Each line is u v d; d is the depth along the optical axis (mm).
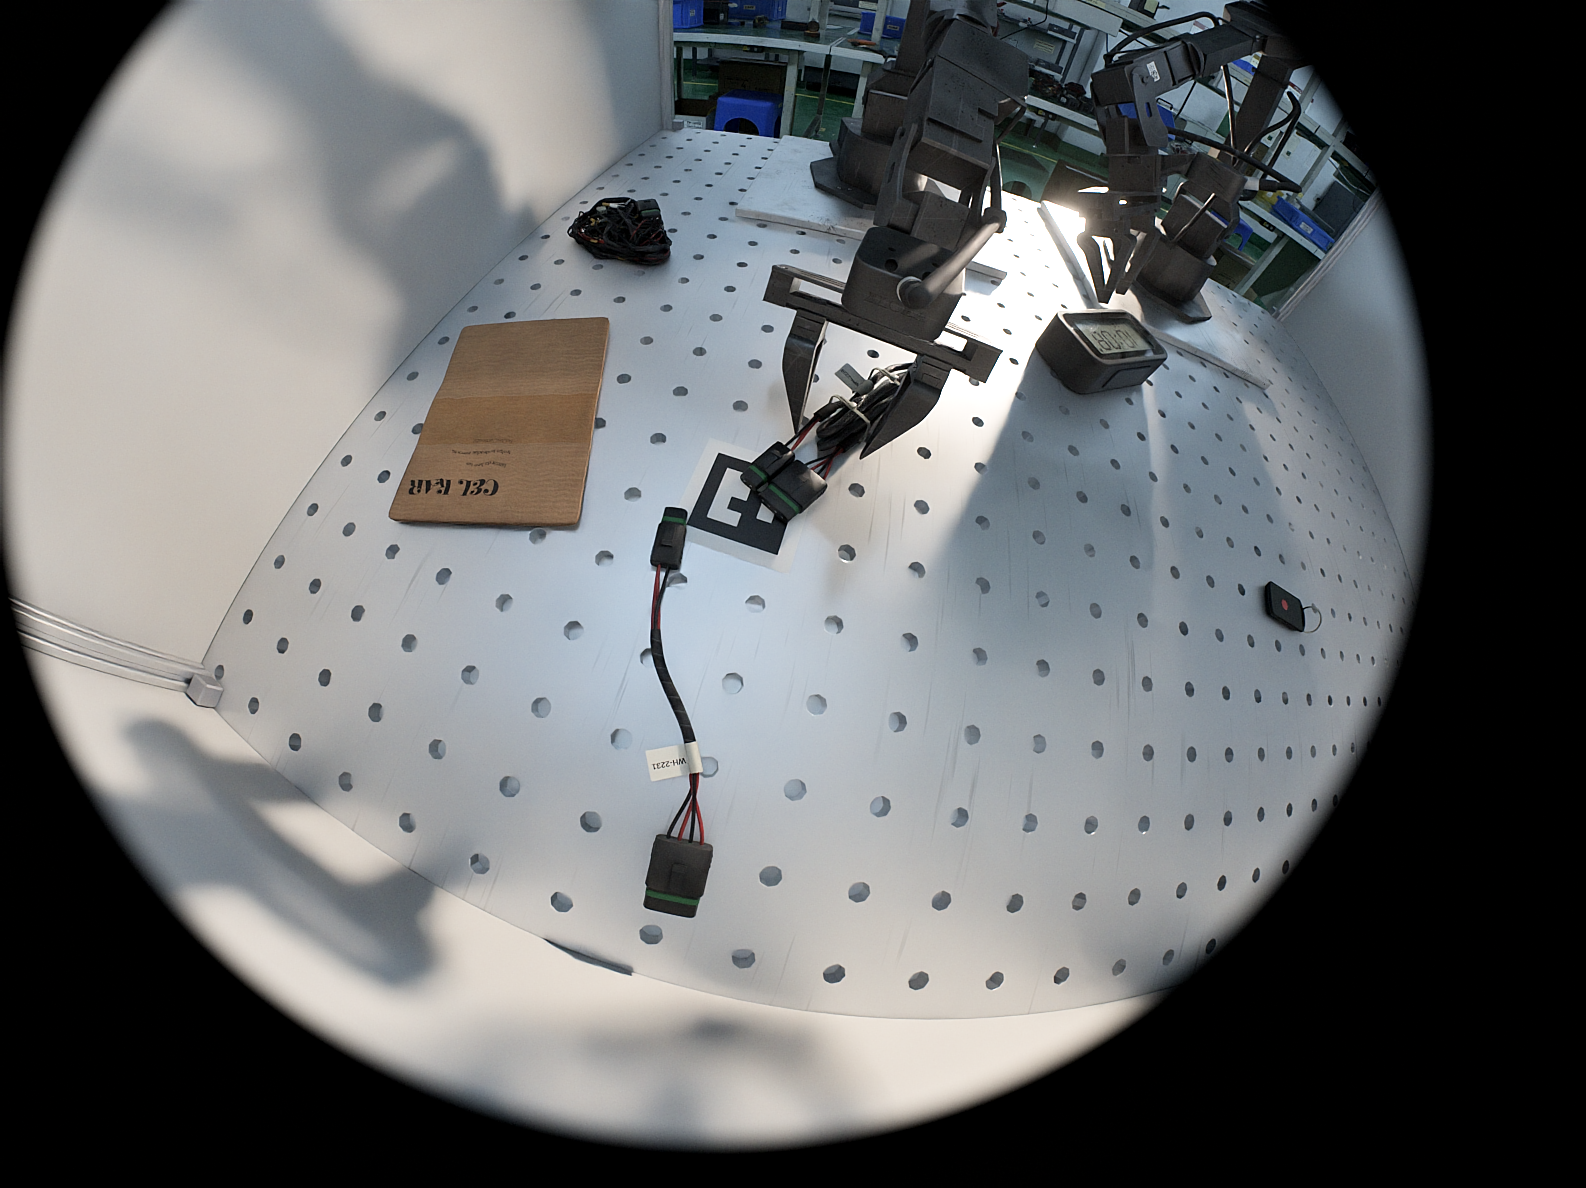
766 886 177
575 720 225
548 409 340
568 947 153
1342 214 1935
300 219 232
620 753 216
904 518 302
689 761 210
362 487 303
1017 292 473
